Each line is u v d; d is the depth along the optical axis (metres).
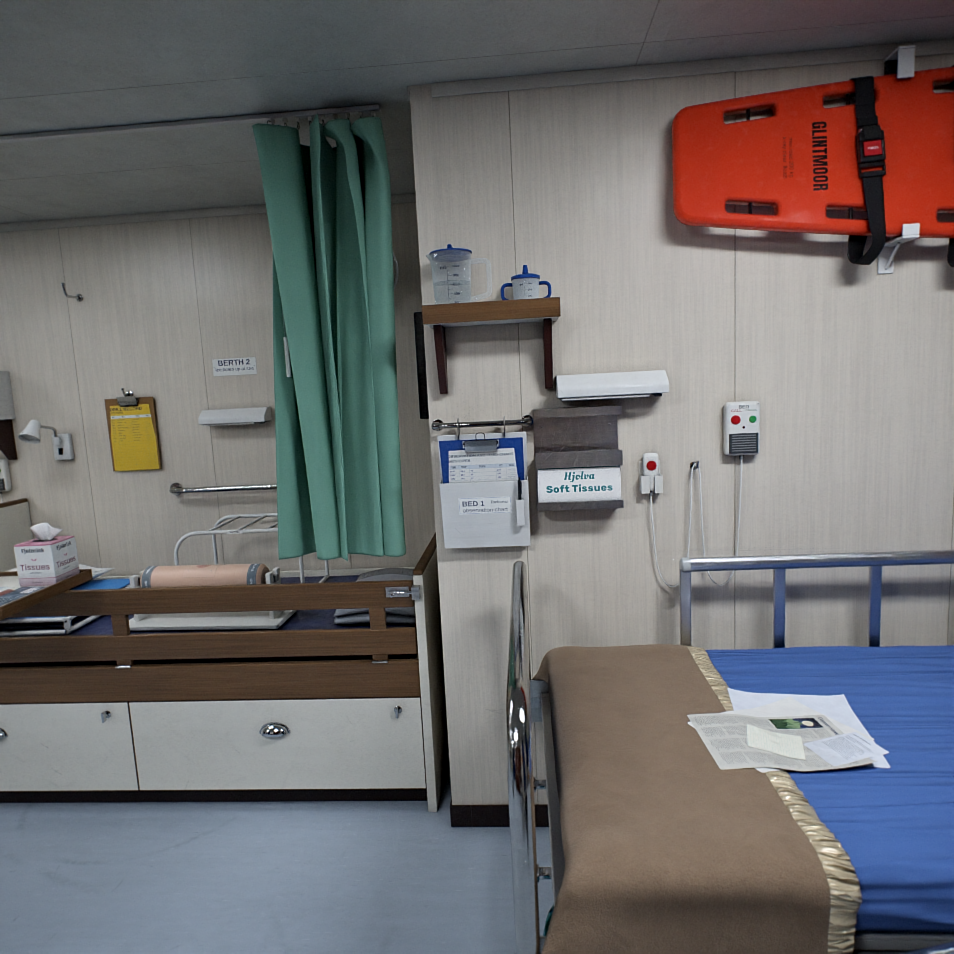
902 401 1.847
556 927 1.003
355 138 1.995
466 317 1.759
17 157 2.195
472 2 1.445
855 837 1.065
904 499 1.882
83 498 3.107
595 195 1.829
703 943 0.995
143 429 3.026
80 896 1.890
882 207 1.685
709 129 1.723
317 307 1.996
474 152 1.835
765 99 1.713
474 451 1.823
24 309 3.005
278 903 1.826
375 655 2.130
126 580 2.874
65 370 3.030
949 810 1.118
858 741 1.331
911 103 1.687
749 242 1.818
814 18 1.582
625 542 1.952
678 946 0.997
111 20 1.443
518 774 0.960
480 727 2.060
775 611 1.847
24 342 3.026
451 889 1.845
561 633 2.002
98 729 2.229
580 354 1.889
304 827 2.143
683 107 1.784
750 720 1.422
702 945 0.995
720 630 1.968
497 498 1.886
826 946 0.979
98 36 1.503
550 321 1.795
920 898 0.983
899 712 1.447
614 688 1.595
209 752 2.213
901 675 1.620
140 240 2.928
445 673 2.044
